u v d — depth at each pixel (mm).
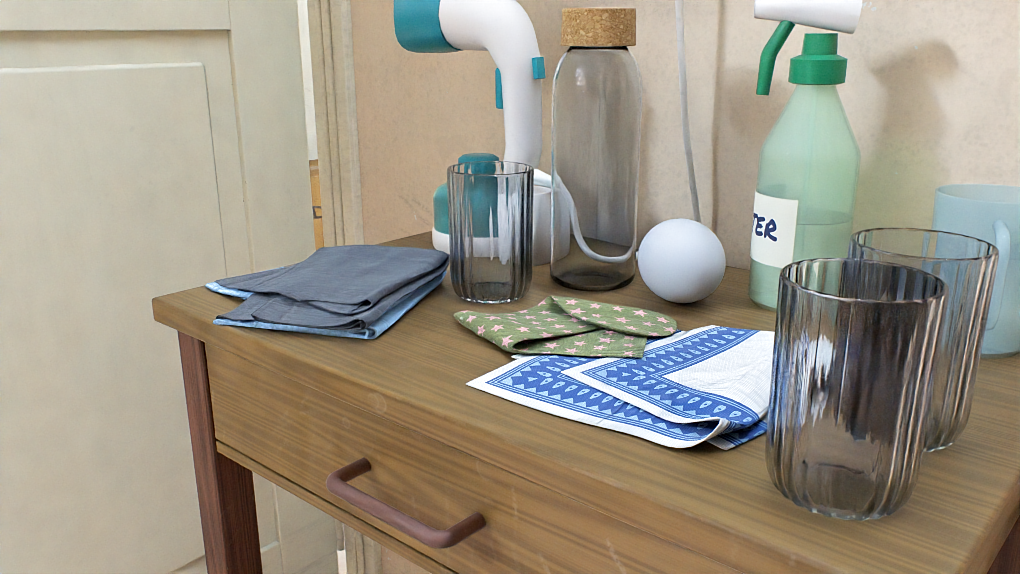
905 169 657
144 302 1000
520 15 732
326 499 595
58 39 881
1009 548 609
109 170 940
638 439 438
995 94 606
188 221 1025
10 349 894
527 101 739
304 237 1159
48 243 904
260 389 621
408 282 632
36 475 939
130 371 1002
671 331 580
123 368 995
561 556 452
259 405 627
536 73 731
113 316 974
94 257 945
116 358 986
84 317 948
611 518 423
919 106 640
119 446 1009
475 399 487
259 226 1100
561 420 460
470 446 459
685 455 422
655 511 385
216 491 702
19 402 911
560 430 449
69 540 982
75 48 895
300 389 585
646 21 774
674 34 759
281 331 598
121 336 986
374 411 510
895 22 638
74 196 916
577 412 464
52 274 913
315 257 713
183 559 1107
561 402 476
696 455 422
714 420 451
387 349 563
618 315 599
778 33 599
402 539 545
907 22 633
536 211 746
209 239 1051
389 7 988
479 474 481
